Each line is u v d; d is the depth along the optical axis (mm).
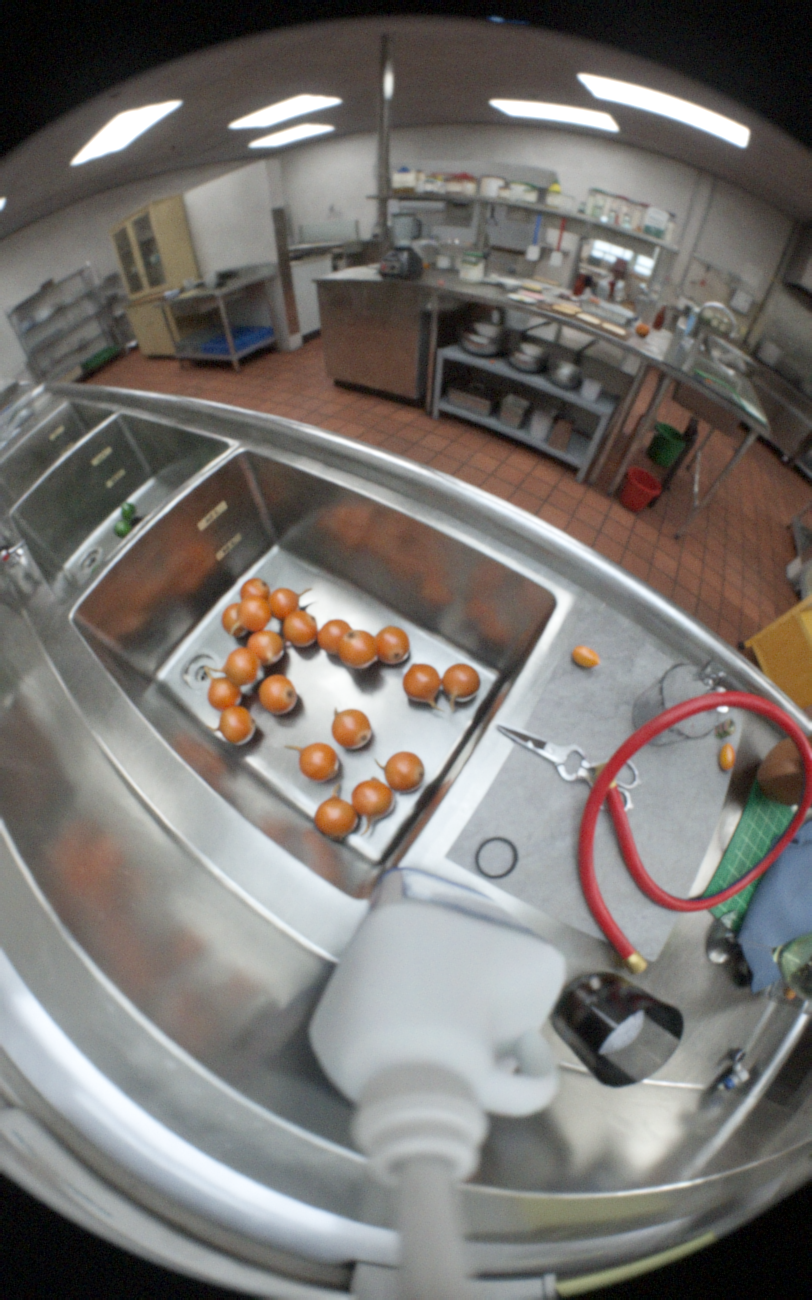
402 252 1189
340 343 1839
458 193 897
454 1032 103
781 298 1312
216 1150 63
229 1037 131
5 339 1564
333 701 747
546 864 359
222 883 336
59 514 771
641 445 2150
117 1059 84
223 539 732
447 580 627
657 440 1923
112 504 939
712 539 1802
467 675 695
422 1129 52
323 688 758
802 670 1106
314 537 768
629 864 343
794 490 2316
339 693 754
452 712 743
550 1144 105
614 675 448
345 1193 56
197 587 740
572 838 370
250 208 1269
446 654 791
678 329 984
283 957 271
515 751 409
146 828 316
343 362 1974
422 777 638
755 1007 239
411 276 1329
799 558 1647
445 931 171
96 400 832
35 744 245
